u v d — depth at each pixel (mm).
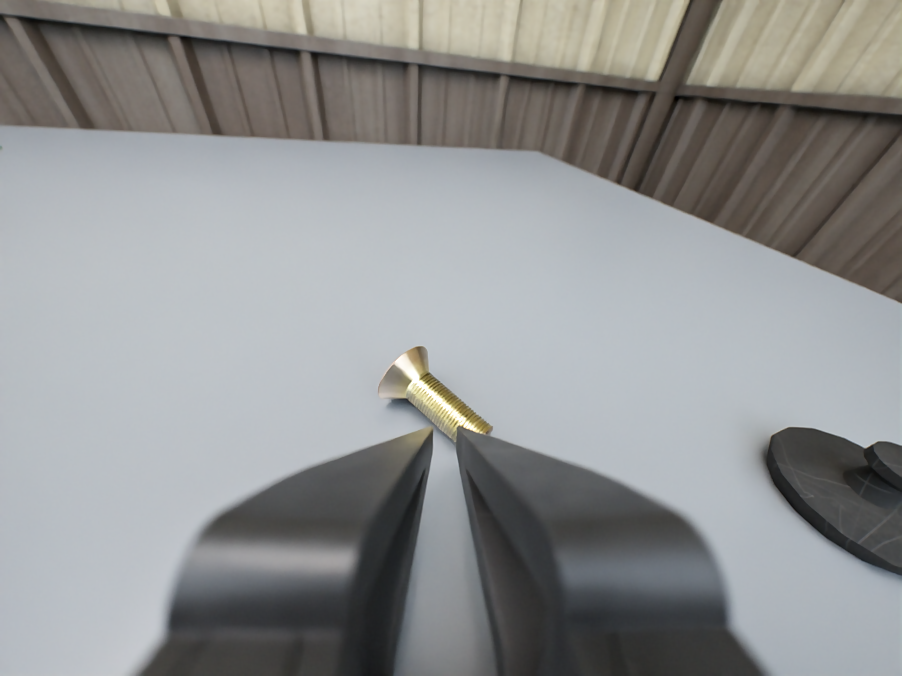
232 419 136
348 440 133
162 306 191
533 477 56
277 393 149
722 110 820
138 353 160
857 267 637
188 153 473
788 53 691
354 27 653
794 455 135
